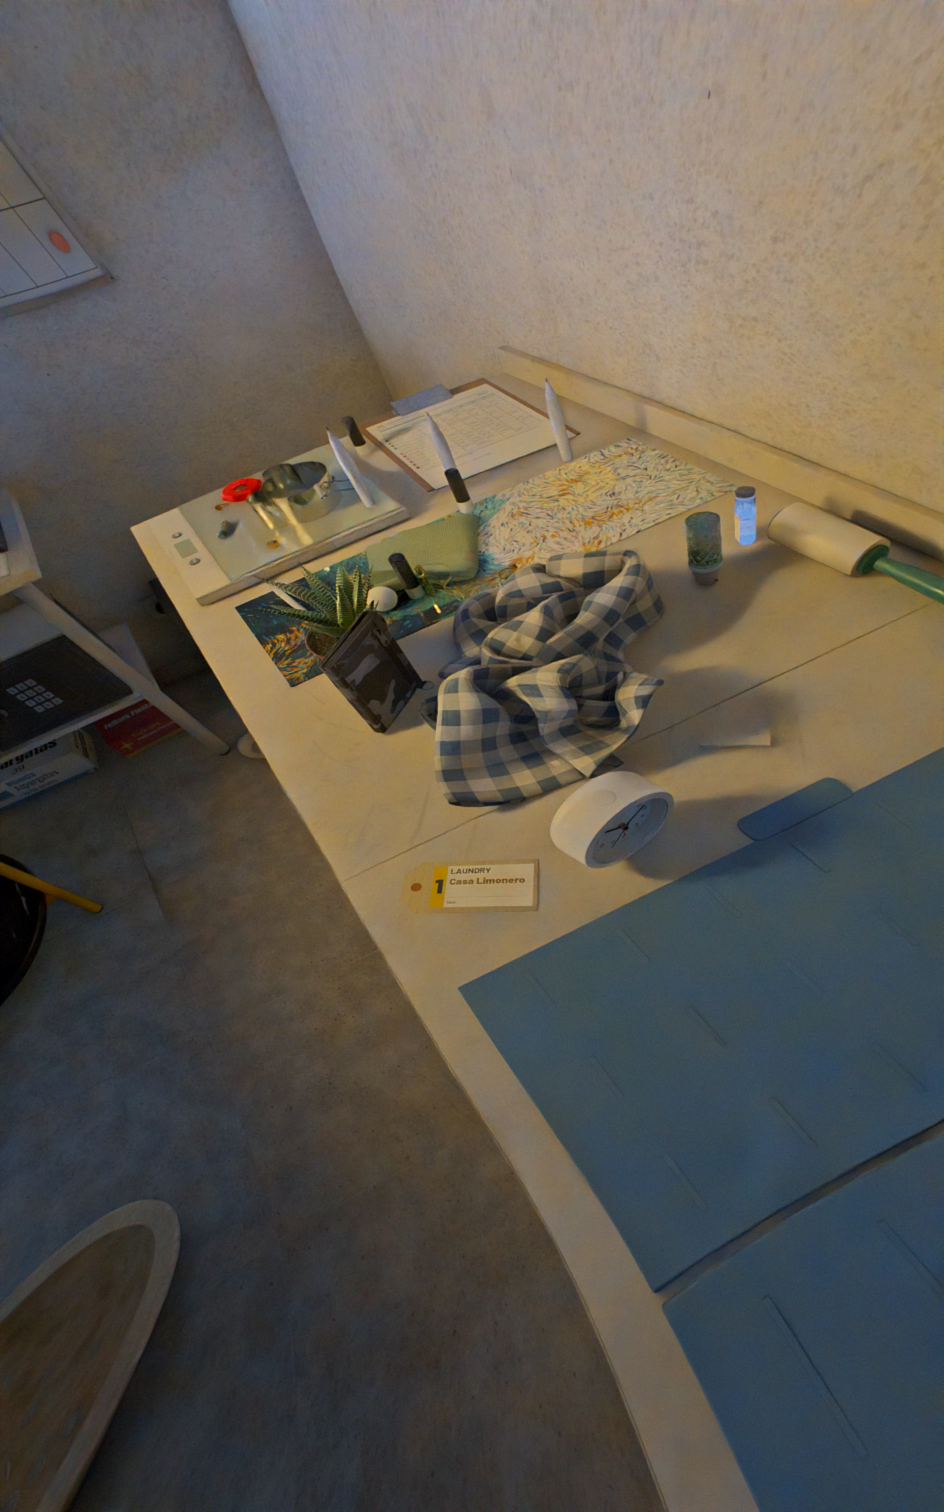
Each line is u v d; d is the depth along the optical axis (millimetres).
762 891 554
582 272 925
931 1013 474
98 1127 1443
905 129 590
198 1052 1496
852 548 713
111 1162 1395
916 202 593
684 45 706
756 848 577
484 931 590
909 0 583
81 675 1750
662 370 922
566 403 1125
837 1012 488
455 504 1008
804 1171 437
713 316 790
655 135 750
